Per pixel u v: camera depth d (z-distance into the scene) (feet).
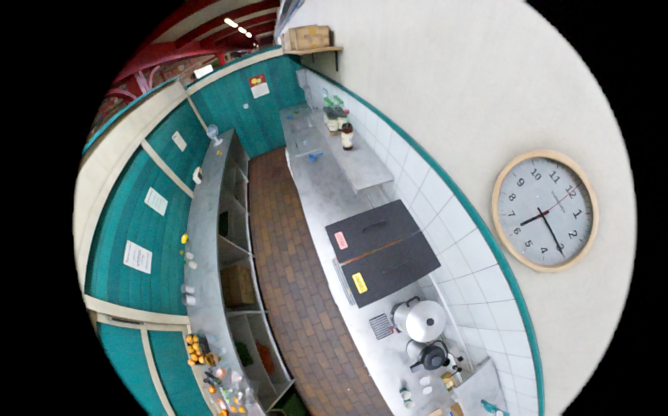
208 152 6.564
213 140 7.194
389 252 2.216
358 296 1.945
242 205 7.962
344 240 2.294
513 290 1.117
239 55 21.340
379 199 4.094
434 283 2.763
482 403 0.986
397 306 3.192
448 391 2.201
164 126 2.895
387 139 2.617
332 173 5.398
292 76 6.704
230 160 7.197
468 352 2.055
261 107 7.554
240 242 6.944
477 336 1.797
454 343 2.528
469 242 1.709
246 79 5.533
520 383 0.741
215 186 5.225
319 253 4.122
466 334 2.089
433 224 2.343
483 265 1.552
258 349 4.536
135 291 1.309
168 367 1.160
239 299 4.845
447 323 2.681
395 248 2.243
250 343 3.874
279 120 8.962
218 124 6.826
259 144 9.750
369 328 3.283
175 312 2.448
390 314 3.168
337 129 3.512
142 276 1.712
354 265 2.133
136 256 1.664
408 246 2.255
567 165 0.383
